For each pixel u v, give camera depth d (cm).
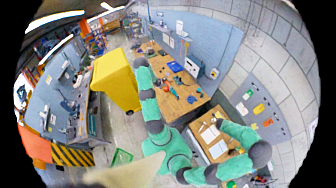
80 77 164.9
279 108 29.9
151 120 47.2
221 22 54.9
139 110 210.7
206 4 55.9
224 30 57.7
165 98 125.0
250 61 49.8
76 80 152.3
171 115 109.9
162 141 51.6
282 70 23.0
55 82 83.6
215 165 22.4
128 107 182.1
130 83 138.1
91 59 228.8
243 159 14.5
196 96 125.3
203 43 91.0
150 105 46.6
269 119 38.1
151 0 139.5
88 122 111.8
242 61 57.6
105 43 473.5
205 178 20.2
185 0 73.3
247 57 51.1
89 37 316.8
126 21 500.3
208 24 69.0
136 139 168.6
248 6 24.0
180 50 144.4
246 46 47.3
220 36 65.4
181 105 117.8
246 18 33.0
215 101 116.1
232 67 71.1
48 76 60.6
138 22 324.1
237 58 61.4
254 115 57.2
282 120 25.1
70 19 93.0
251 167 10.8
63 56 111.2
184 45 127.3
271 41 23.9
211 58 90.5
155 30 202.0
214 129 90.5
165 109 115.1
